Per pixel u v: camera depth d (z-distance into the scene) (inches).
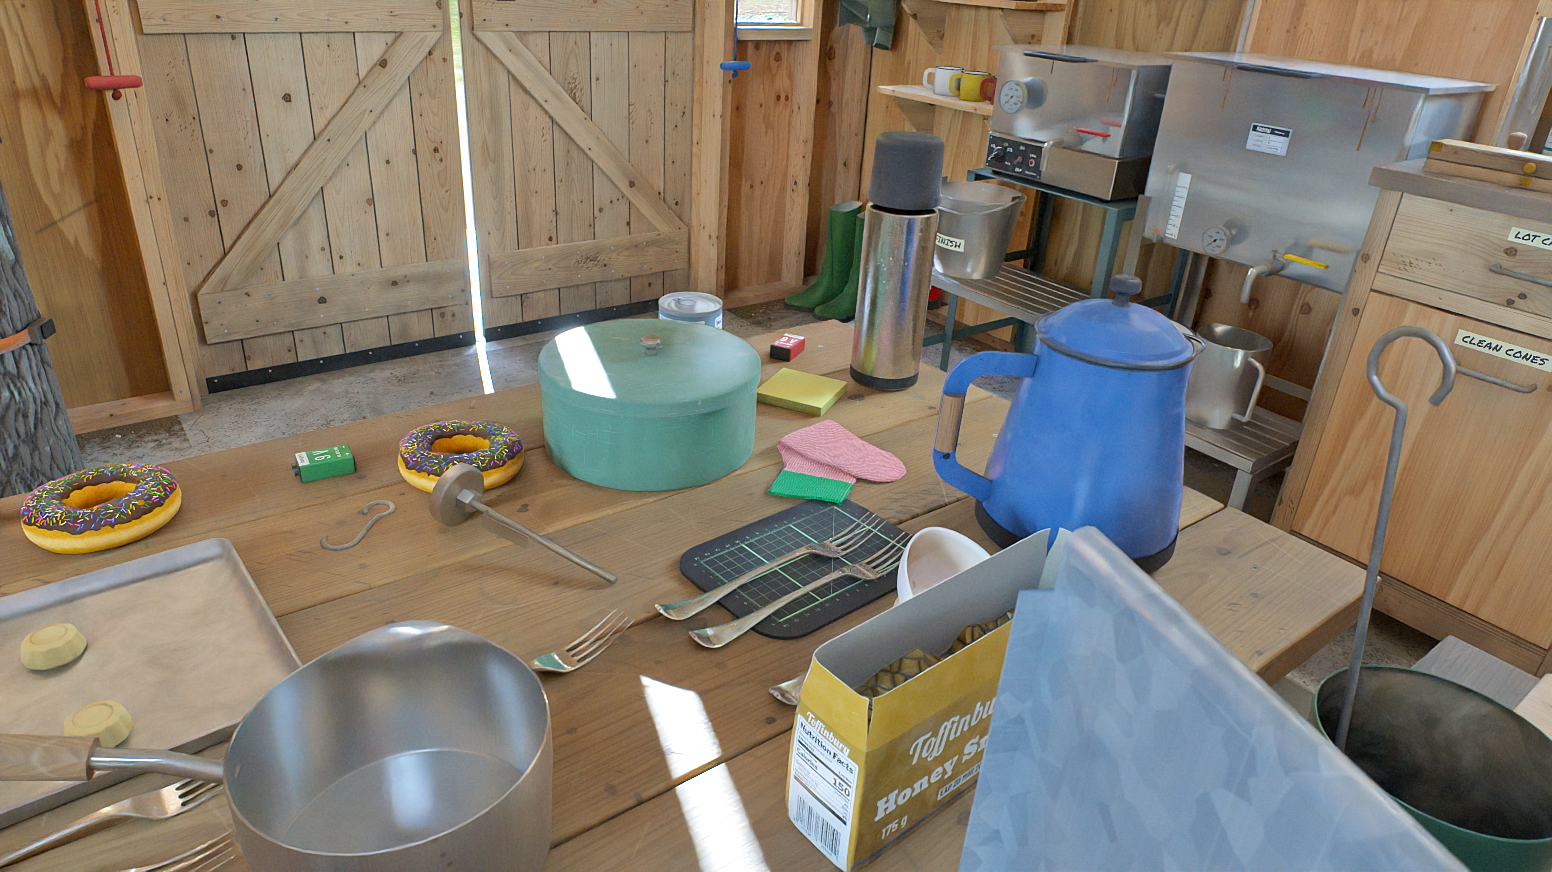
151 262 93.04
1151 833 9.45
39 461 73.33
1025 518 29.70
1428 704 17.65
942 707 19.27
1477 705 17.13
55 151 87.92
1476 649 29.43
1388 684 17.75
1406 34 87.20
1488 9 81.87
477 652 20.51
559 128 117.10
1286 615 28.50
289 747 19.32
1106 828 10.16
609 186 124.14
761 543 30.19
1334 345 72.95
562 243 123.23
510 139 113.97
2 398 70.14
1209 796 8.63
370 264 109.72
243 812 17.63
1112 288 28.48
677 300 41.20
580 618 26.56
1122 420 27.86
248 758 18.06
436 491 29.23
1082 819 10.57
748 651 25.72
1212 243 85.78
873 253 39.41
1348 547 75.43
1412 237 66.98
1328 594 29.61
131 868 18.70
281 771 19.17
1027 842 11.73
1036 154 100.07
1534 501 64.61
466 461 31.52
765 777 21.82
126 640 24.40
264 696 18.43
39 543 27.33
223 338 102.59
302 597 26.66
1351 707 17.29
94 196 91.07
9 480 72.33
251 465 32.96
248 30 93.26
